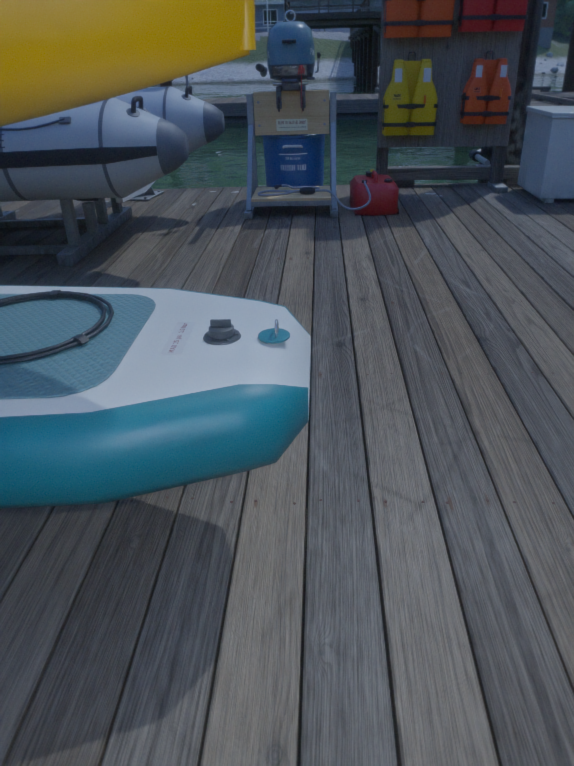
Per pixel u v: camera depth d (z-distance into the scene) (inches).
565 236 119.98
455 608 40.13
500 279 97.93
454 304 88.70
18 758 31.81
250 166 141.44
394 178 167.74
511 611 39.74
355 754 31.70
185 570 44.00
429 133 152.45
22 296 45.29
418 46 145.72
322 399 65.34
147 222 139.95
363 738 32.48
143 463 31.15
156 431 31.10
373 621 39.46
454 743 32.00
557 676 35.30
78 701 34.86
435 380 68.39
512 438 57.68
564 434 57.95
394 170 166.61
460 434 58.60
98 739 32.78
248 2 28.45
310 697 34.78
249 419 32.42
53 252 118.44
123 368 35.36
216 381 33.58
